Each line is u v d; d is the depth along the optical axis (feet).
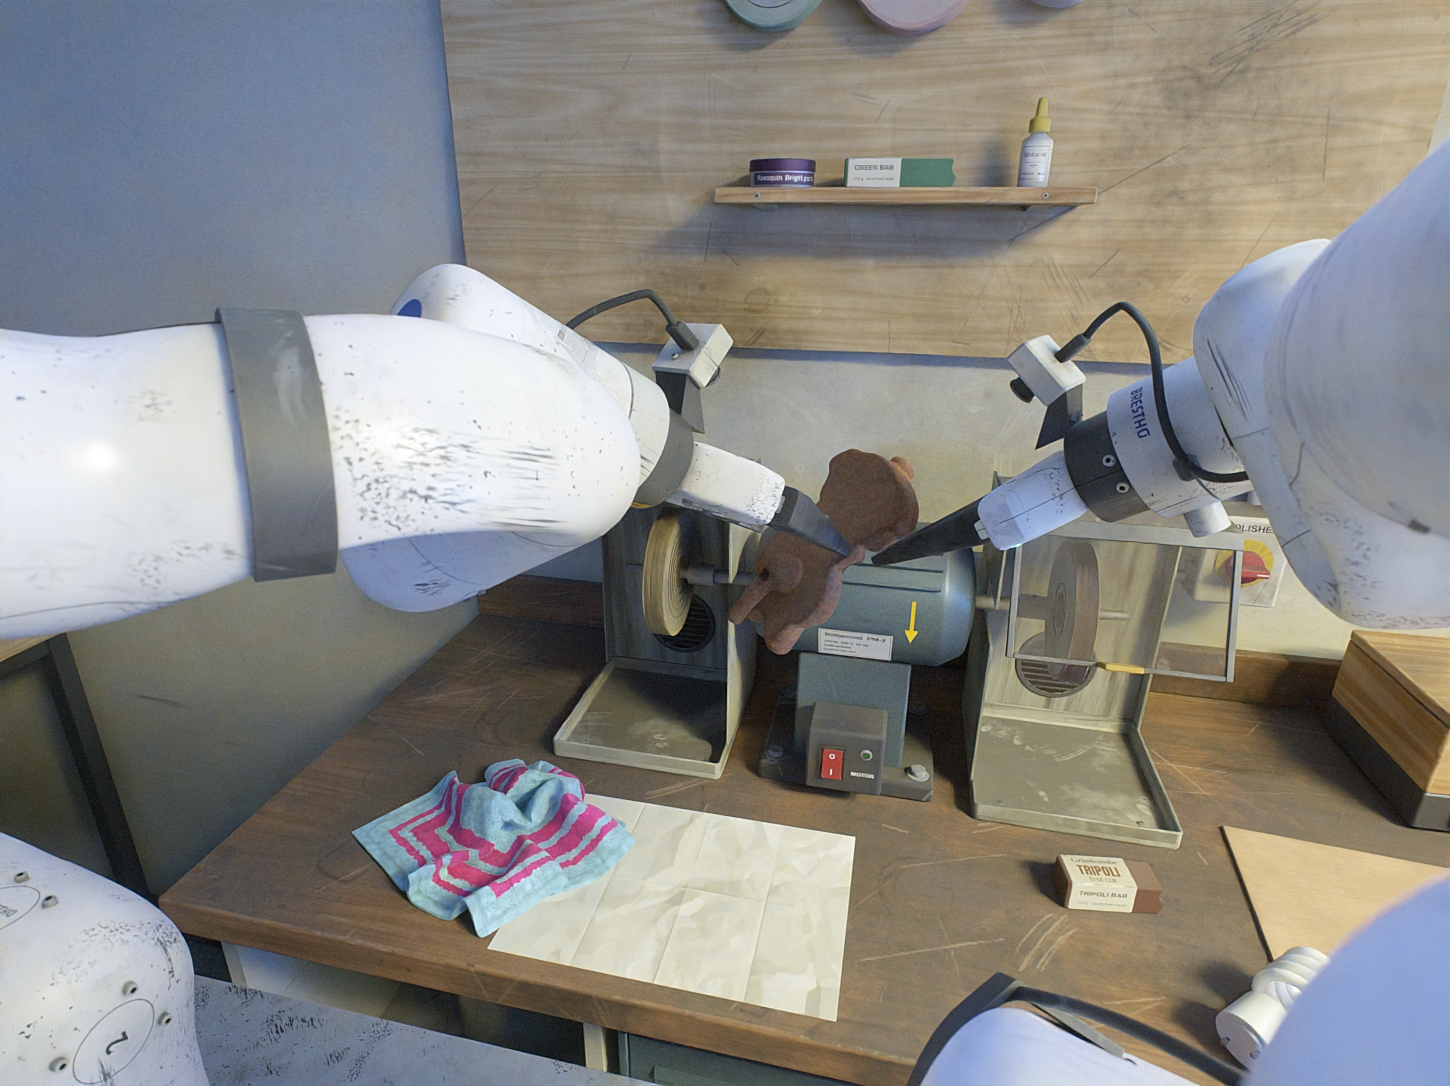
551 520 0.919
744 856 2.619
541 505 0.900
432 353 0.835
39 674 5.274
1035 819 2.734
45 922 1.079
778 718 3.227
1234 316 1.026
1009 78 2.873
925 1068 0.933
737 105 3.099
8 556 0.646
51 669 4.912
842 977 2.205
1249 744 3.211
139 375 0.721
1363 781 3.002
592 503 0.968
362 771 3.012
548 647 3.897
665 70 3.112
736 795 2.902
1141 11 2.723
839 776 2.747
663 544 2.860
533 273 3.512
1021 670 3.266
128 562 0.709
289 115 3.579
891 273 3.189
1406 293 0.362
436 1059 1.976
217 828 5.425
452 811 2.731
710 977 2.199
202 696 5.008
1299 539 1.053
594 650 3.874
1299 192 2.802
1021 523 1.440
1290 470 0.728
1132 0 2.718
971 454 3.440
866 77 2.970
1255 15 2.660
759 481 1.465
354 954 2.319
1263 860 2.603
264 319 0.770
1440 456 0.366
